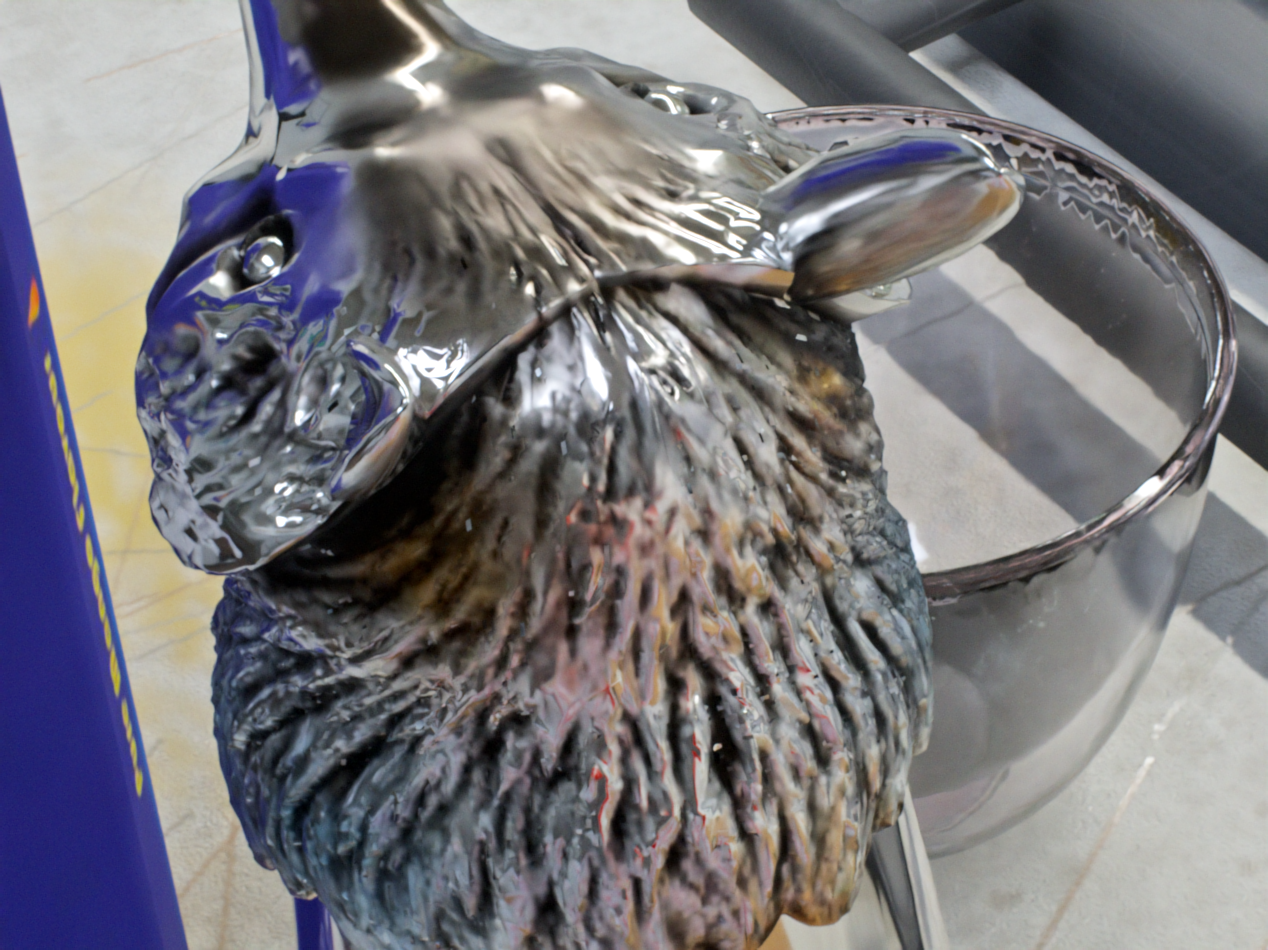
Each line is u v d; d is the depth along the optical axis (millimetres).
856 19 373
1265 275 367
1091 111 404
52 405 218
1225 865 305
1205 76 380
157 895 247
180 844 315
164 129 401
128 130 401
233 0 420
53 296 377
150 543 346
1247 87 374
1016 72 415
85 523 228
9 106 406
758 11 377
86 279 379
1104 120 403
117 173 395
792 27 373
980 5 382
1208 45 377
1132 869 305
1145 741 317
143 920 244
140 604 340
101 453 357
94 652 228
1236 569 334
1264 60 369
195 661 333
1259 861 305
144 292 376
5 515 214
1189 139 389
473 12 415
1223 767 314
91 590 228
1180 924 300
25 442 213
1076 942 300
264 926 307
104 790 234
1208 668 322
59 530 219
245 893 310
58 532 219
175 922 255
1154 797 312
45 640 222
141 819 242
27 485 215
